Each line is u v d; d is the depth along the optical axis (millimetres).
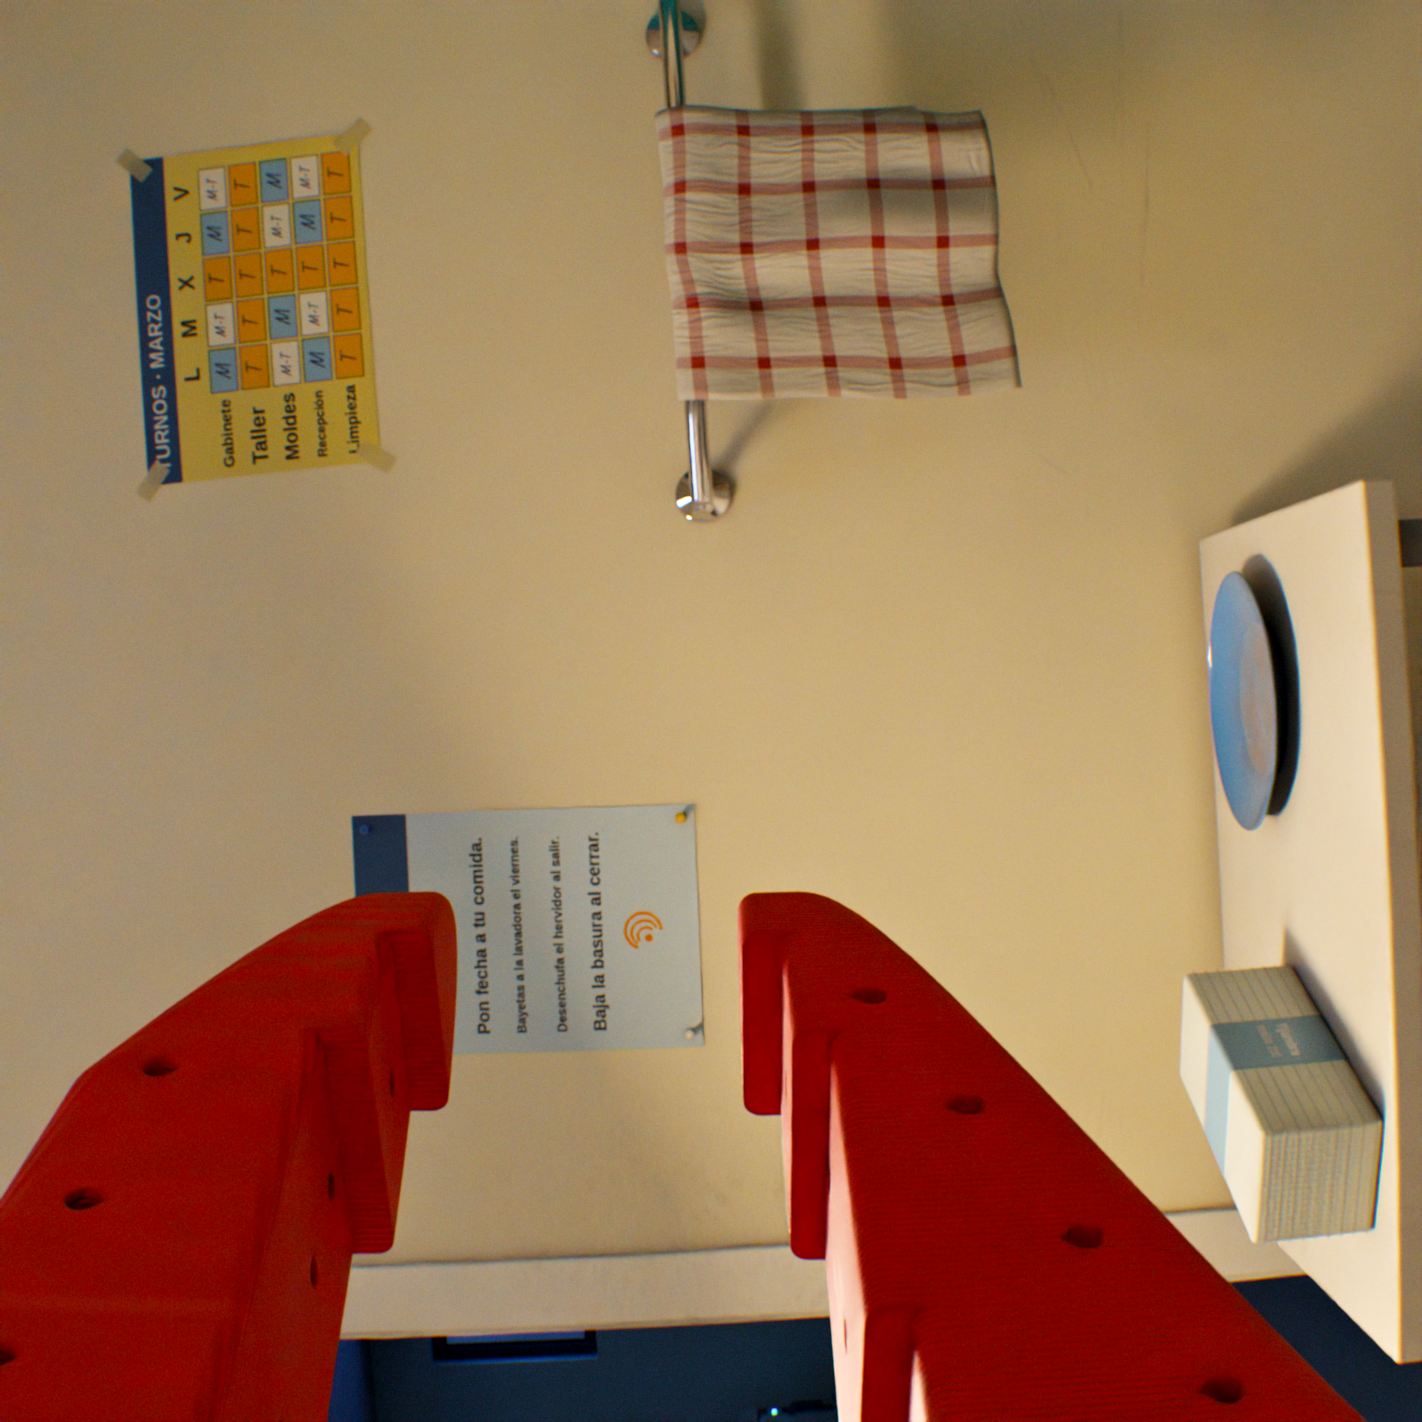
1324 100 1707
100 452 1723
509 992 1717
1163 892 1710
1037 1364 69
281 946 99
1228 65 1709
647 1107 1716
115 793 1723
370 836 1719
